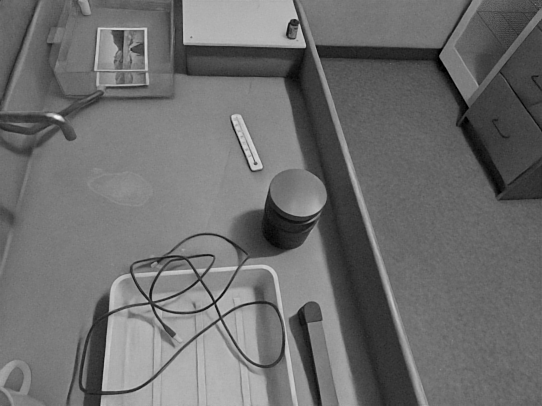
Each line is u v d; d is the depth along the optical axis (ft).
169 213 2.480
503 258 5.705
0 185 2.192
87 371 1.925
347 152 2.422
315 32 7.412
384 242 5.618
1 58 2.367
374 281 2.039
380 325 1.988
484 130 6.451
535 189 6.126
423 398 1.670
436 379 4.633
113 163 2.646
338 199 2.526
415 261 5.502
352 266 2.333
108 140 2.752
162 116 2.941
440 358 4.778
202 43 2.940
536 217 6.215
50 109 2.851
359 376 2.062
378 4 7.055
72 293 2.128
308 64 3.072
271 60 3.190
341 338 2.164
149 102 3.008
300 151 2.906
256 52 3.105
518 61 5.735
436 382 4.614
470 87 7.085
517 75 5.760
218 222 2.485
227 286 2.039
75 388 1.879
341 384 2.030
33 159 2.588
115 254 2.283
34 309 2.059
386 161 6.512
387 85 7.658
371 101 7.330
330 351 2.117
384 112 7.198
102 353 1.978
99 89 2.848
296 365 2.056
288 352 1.884
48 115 1.643
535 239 5.968
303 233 2.237
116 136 2.781
